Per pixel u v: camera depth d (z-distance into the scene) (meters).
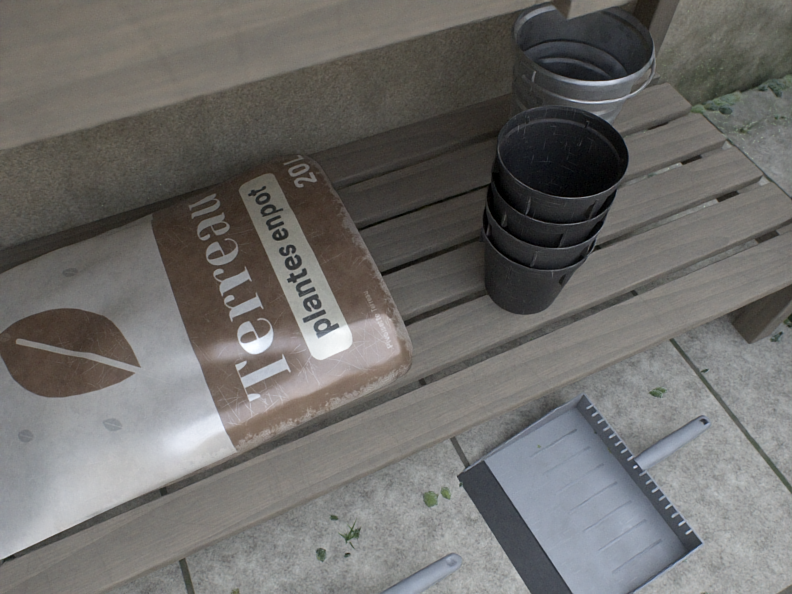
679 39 1.159
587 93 0.787
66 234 0.864
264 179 0.780
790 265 0.860
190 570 0.840
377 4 0.257
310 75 0.873
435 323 0.799
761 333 1.013
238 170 0.948
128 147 0.837
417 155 0.962
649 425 0.964
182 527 0.659
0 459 0.659
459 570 0.847
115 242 0.748
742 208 0.914
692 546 0.850
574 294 0.827
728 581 0.846
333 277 0.691
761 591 0.840
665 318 0.810
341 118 0.957
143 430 0.639
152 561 0.641
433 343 0.783
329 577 0.839
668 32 1.131
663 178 0.943
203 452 0.642
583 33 0.892
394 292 0.823
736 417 0.974
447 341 0.785
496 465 0.921
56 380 0.674
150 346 0.665
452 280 0.835
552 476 0.914
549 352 0.780
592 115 0.668
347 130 0.981
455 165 0.949
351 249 0.703
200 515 0.666
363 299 0.682
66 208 0.869
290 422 0.666
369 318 0.674
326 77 0.887
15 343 0.706
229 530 0.659
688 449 0.944
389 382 0.689
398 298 0.818
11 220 0.846
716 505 0.900
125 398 0.654
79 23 0.213
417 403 0.740
